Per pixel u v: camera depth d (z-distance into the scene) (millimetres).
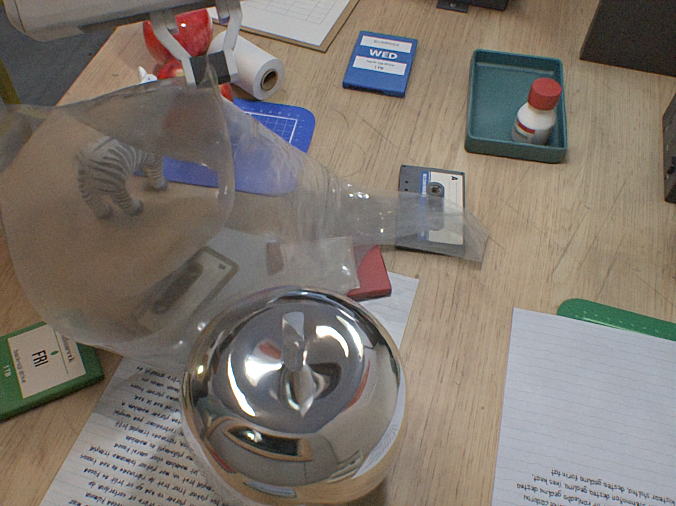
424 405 532
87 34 2049
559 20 846
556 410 529
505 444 514
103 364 546
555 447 511
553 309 589
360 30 823
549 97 649
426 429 520
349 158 692
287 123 717
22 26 372
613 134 724
